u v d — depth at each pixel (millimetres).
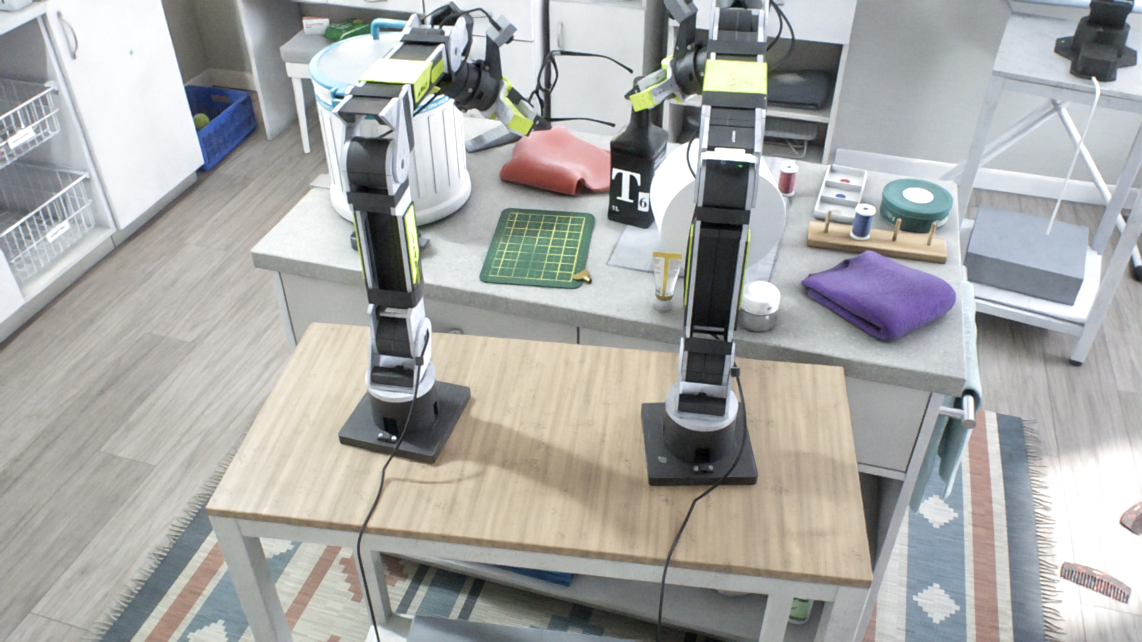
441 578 2200
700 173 1030
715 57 1094
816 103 3281
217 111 4045
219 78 4381
